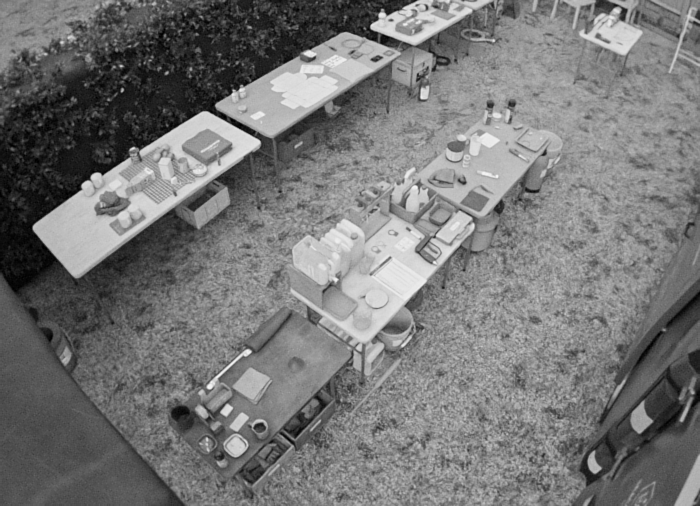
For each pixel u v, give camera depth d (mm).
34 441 1006
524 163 4160
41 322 3601
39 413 1075
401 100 5980
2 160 3523
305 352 3082
